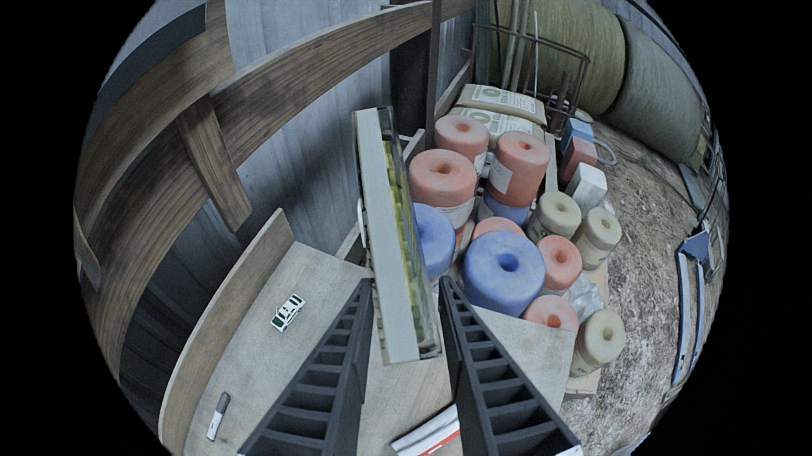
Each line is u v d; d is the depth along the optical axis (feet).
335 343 0.282
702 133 6.598
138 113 0.572
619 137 8.701
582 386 3.073
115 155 0.514
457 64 8.957
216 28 0.749
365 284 0.388
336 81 1.970
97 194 0.444
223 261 2.220
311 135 2.985
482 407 0.173
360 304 0.336
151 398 1.151
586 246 4.144
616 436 2.380
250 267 1.539
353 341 0.265
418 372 1.405
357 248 3.486
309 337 1.519
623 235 5.520
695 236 4.133
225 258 2.229
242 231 2.419
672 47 5.439
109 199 0.601
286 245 1.864
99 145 0.392
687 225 5.718
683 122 5.409
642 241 5.378
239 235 2.441
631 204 6.234
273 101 1.446
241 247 2.546
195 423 0.978
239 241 2.496
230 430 1.037
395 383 1.363
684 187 7.137
